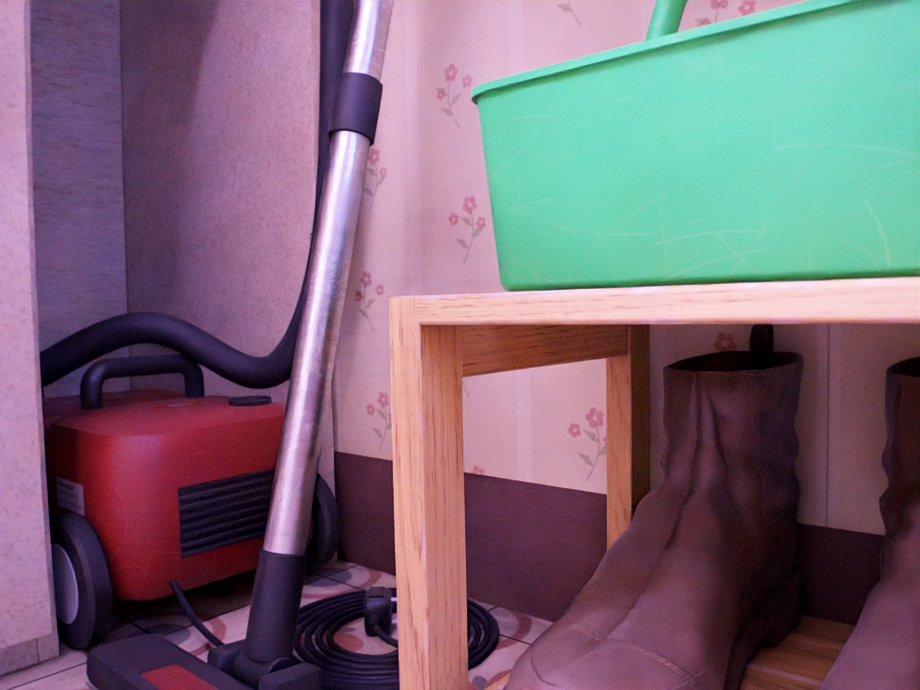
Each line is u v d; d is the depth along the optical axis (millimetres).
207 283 981
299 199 848
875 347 495
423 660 384
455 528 399
